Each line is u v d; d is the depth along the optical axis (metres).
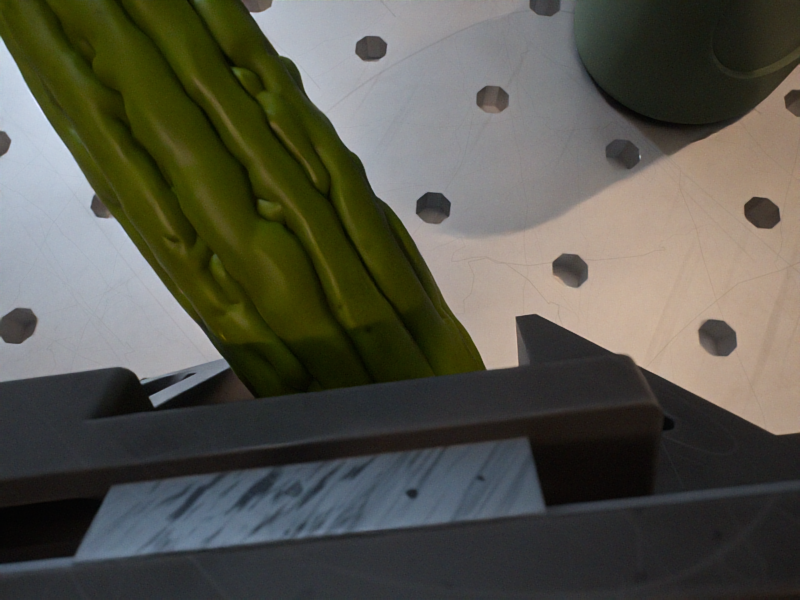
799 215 0.195
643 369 0.089
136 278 0.189
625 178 0.199
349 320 0.079
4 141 0.213
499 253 0.191
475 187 0.199
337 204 0.080
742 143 0.203
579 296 0.186
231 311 0.079
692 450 0.074
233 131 0.073
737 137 0.204
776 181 0.199
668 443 0.075
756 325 0.183
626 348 0.181
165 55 0.072
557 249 0.192
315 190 0.078
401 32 0.219
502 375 0.055
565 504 0.056
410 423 0.051
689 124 0.206
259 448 0.052
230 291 0.078
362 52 0.225
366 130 0.206
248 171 0.075
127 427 0.057
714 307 0.185
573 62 0.214
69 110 0.073
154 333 0.183
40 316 0.185
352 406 0.054
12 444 0.058
